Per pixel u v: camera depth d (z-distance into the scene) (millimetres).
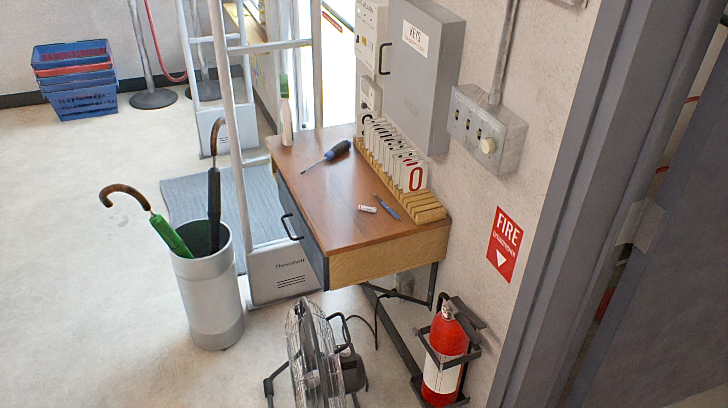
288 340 1610
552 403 1426
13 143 3238
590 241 1037
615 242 1049
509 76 1072
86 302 2241
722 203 1032
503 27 1020
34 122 3449
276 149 1686
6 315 2175
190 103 3716
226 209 2760
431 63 1226
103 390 1912
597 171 918
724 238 1118
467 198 1331
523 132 1055
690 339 1369
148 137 3333
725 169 966
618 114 853
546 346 1221
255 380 1960
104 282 2335
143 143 3274
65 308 2212
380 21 1482
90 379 1947
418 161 1450
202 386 1935
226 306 1954
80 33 3502
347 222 1403
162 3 3590
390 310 2059
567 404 1419
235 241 2563
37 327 2130
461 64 1225
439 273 1577
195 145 3270
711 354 1486
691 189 964
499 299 1294
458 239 1422
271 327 2159
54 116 3520
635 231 1072
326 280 1378
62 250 2492
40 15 3358
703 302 1266
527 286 1152
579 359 2070
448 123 1232
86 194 2844
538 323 1164
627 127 881
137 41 3478
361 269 1403
